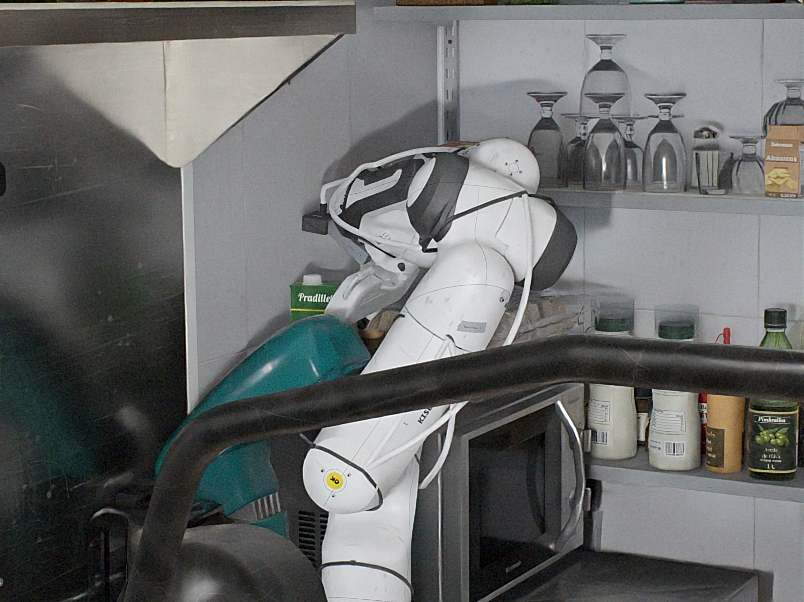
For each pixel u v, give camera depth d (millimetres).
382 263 2898
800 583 3459
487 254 2341
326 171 3337
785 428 3199
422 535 2885
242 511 2817
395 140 3538
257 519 2818
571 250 2412
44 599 2745
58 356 2738
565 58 3539
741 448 3273
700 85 3424
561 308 3215
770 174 3142
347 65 3375
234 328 3122
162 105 2913
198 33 2461
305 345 2688
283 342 2701
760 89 3373
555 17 3266
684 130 3449
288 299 3257
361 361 2723
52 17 2212
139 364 2903
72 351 2764
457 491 2848
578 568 3166
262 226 3174
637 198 3239
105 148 2801
